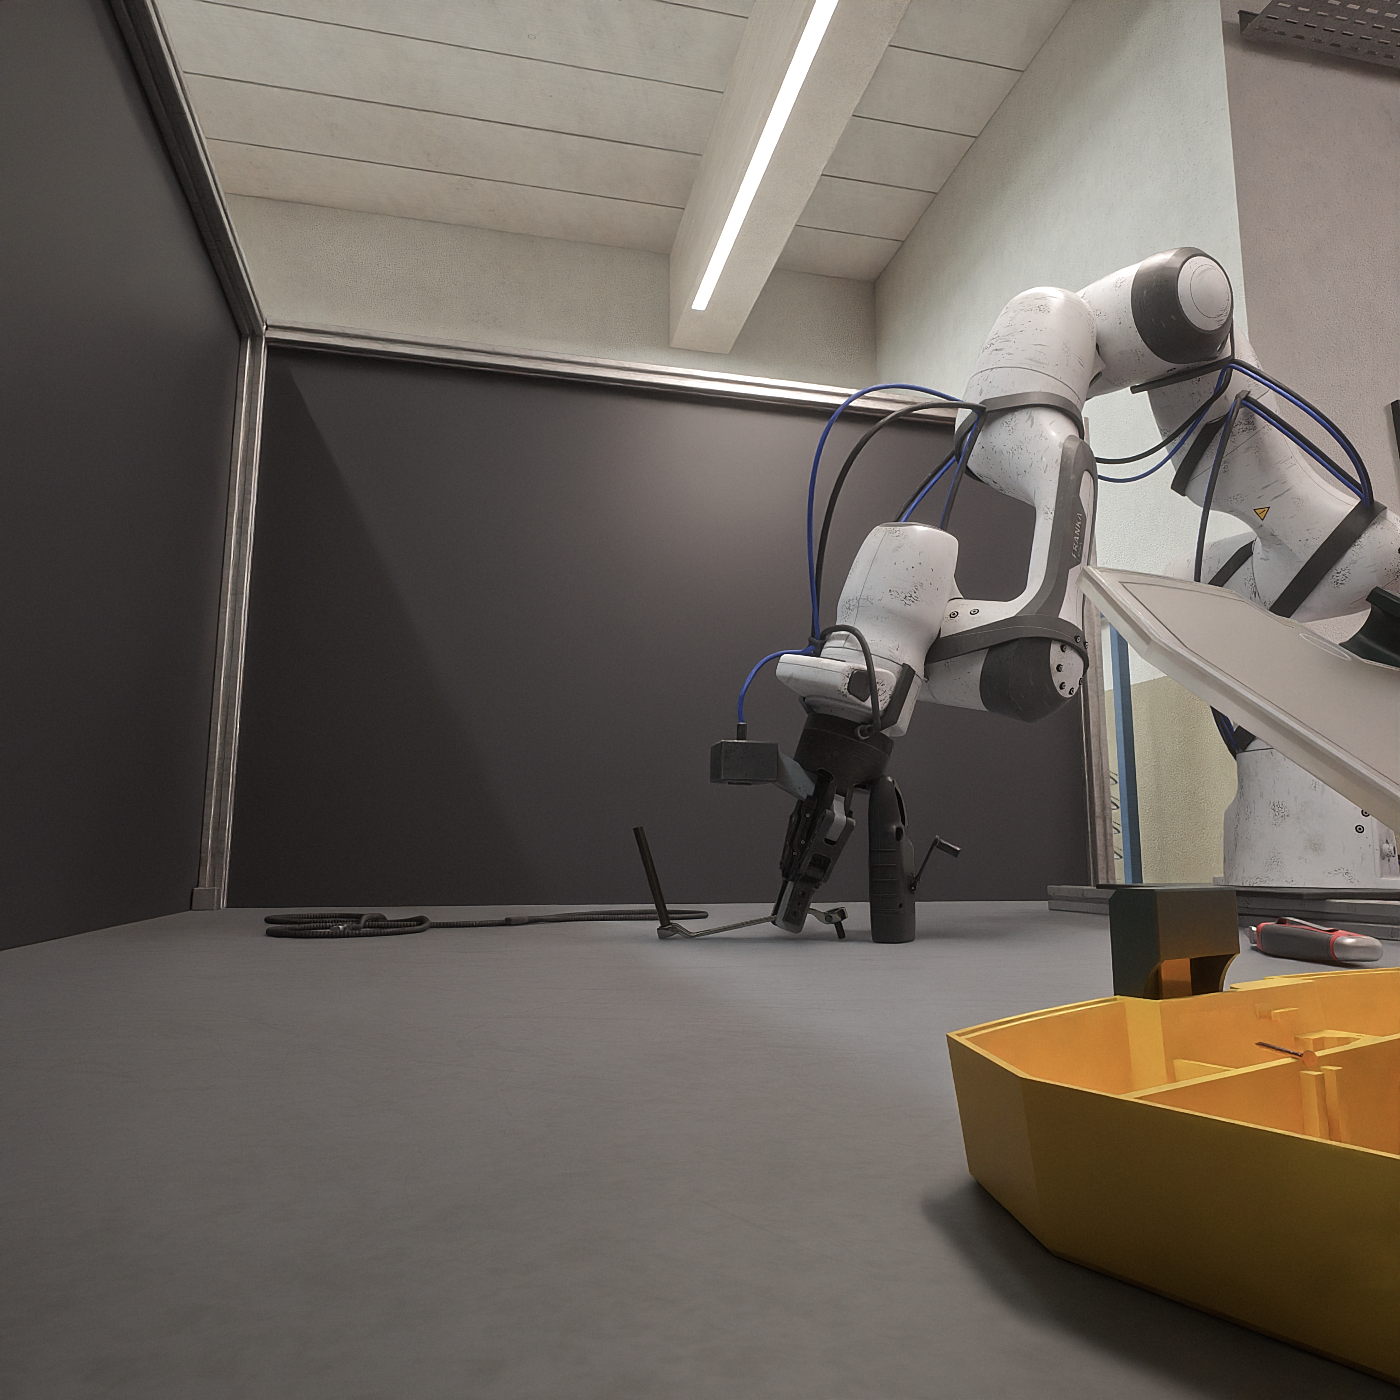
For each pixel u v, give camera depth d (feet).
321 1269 0.536
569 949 2.378
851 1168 0.712
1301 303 7.403
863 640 2.595
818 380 13.888
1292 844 3.322
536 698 4.649
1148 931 0.888
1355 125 7.789
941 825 5.050
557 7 9.690
